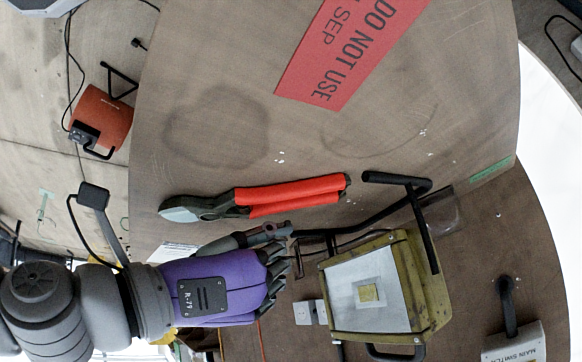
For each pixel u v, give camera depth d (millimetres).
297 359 692
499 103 143
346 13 78
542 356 134
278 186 204
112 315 94
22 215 1587
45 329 51
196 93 104
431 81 120
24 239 2320
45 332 51
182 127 123
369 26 84
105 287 99
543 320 194
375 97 129
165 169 156
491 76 114
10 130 679
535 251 254
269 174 191
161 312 123
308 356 656
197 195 202
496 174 331
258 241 214
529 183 287
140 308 112
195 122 122
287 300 806
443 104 141
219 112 120
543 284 221
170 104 106
